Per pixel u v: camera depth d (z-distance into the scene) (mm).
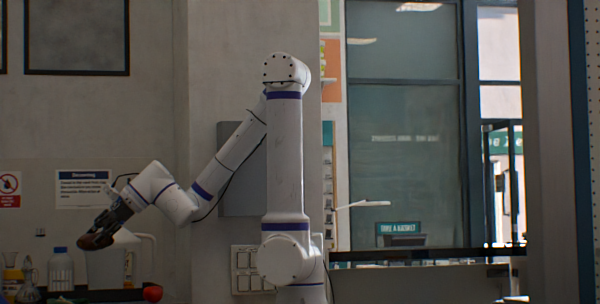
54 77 4059
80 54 4088
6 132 3995
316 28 3960
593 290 2241
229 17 3873
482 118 11841
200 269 3772
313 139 3923
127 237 3785
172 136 4164
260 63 3891
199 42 3835
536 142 2246
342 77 11375
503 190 11096
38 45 4048
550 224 2226
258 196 3747
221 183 3623
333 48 11373
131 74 4139
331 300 4338
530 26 2271
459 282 4496
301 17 3947
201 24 3843
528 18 2280
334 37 11374
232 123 3742
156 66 4168
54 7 4076
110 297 3573
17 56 4028
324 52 11342
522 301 2605
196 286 3764
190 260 3771
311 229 3894
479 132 11758
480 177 11719
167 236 4128
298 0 3949
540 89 2244
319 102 3940
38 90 4039
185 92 3878
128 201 3501
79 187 4024
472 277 4513
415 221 10479
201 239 3782
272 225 3368
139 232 4072
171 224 4136
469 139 11719
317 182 3914
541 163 2232
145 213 4084
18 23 4038
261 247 3363
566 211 2239
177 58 4072
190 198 3529
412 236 10110
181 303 3458
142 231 4076
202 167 3803
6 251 3935
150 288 3470
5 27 4017
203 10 3849
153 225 4089
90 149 4074
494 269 4531
